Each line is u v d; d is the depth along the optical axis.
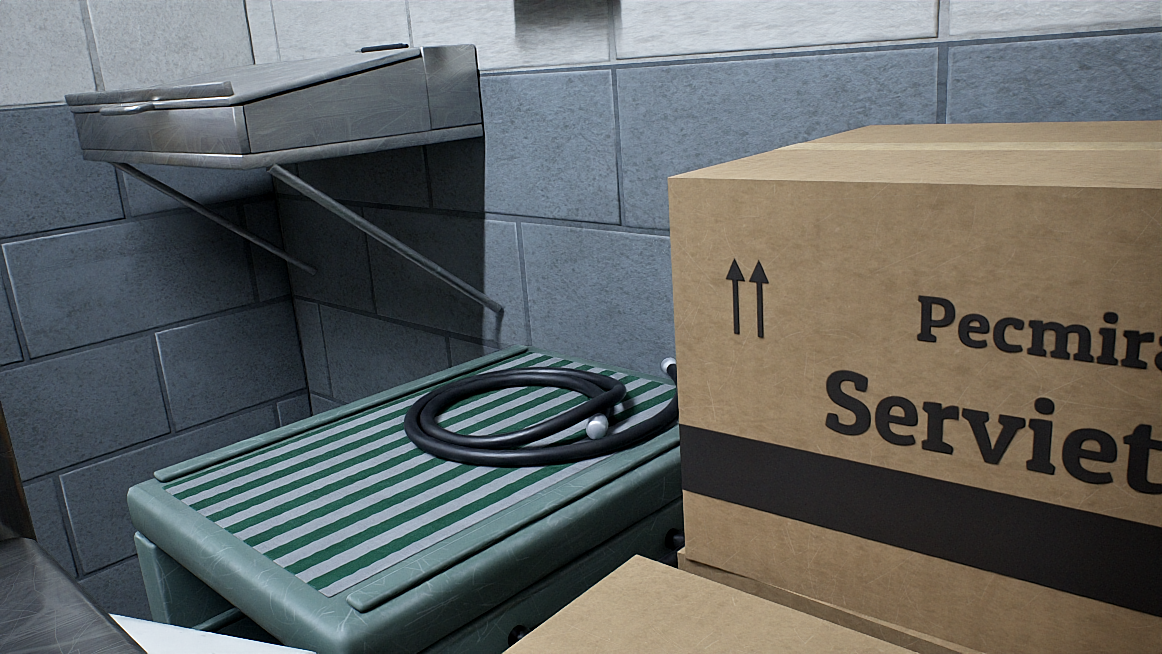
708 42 1.112
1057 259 0.503
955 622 0.597
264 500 0.927
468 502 0.890
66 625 0.225
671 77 1.165
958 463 0.568
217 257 1.901
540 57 1.318
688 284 0.658
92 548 1.803
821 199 0.579
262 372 2.008
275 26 1.810
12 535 0.276
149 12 1.741
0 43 1.577
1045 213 0.500
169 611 0.995
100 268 1.742
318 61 1.436
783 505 0.656
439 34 1.462
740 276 0.629
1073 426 0.520
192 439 1.917
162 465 1.879
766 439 0.651
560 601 0.863
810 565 0.655
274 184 1.974
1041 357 0.521
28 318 1.666
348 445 1.050
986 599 0.579
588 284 1.364
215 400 1.940
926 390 0.568
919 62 0.941
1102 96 0.832
